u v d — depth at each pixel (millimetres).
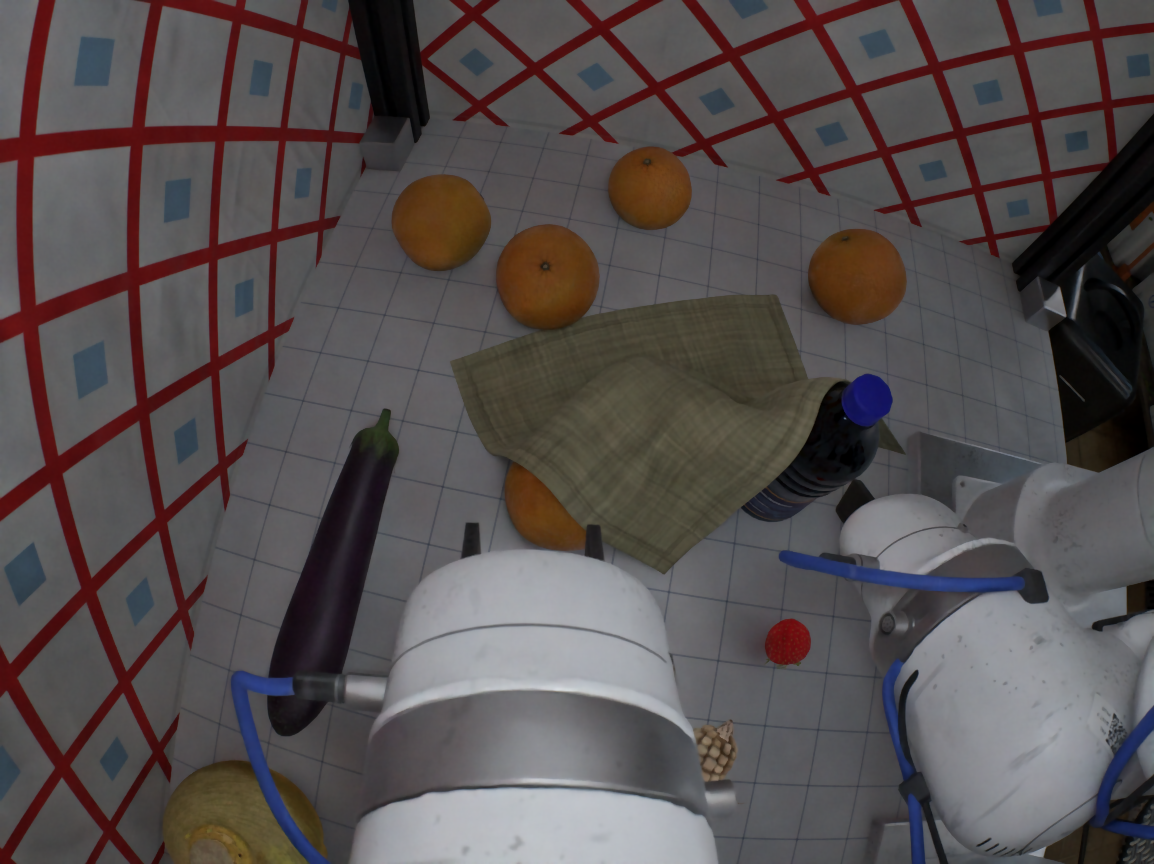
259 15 275
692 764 113
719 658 393
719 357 465
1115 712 123
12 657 186
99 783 245
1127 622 166
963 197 484
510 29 427
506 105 512
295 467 415
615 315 472
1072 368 1031
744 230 514
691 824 97
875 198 525
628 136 527
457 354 453
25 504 198
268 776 135
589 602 145
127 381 267
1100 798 107
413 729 105
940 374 482
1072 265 462
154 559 314
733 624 401
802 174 523
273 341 429
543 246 398
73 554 236
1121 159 350
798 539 424
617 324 469
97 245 218
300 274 446
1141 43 247
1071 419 1122
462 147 525
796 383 338
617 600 150
